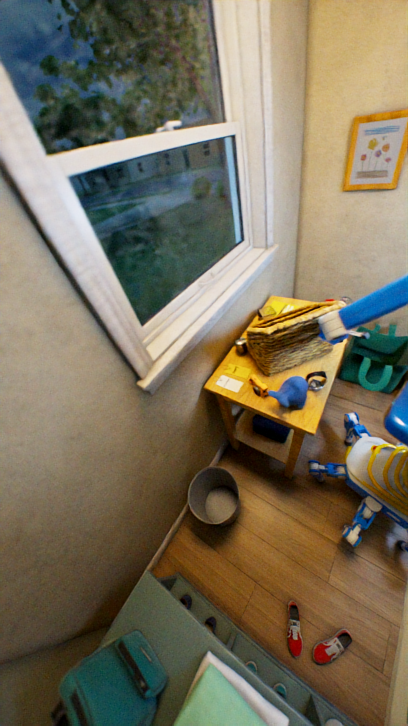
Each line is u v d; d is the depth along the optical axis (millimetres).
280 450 1243
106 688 455
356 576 952
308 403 820
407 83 805
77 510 597
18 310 365
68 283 421
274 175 979
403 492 806
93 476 614
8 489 427
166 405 813
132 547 898
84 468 580
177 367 801
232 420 1217
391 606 856
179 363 804
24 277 358
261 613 931
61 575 607
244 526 1184
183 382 862
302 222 1429
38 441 457
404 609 839
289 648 825
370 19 736
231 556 1102
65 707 404
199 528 1217
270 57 674
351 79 883
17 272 348
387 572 936
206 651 608
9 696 450
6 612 481
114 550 797
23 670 523
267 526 1164
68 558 614
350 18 758
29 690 489
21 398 407
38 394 432
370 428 1408
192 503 1079
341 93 932
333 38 821
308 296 1779
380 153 1000
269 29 624
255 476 1353
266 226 1059
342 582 949
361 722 661
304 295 1793
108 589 835
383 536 1030
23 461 440
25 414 421
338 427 1457
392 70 802
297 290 1797
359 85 884
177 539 1198
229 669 560
